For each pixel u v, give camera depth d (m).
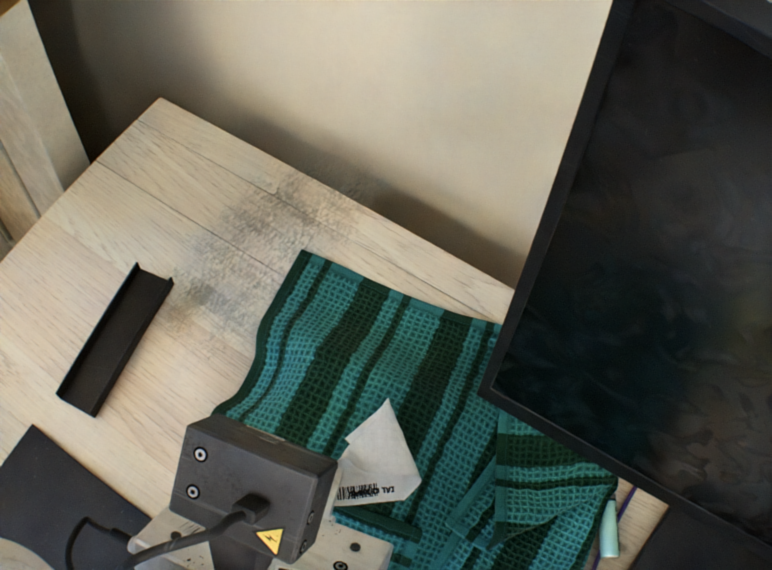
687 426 0.355
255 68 0.738
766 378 0.290
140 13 0.774
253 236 0.642
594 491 0.518
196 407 0.565
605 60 0.220
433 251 0.642
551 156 0.600
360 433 0.525
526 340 0.383
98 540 0.505
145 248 0.632
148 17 0.772
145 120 0.704
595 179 0.265
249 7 0.666
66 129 0.657
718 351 0.297
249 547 0.331
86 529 0.509
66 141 0.666
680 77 0.209
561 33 0.497
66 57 0.966
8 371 0.569
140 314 0.599
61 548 0.499
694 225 0.252
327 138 0.765
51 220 0.643
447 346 0.595
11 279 0.612
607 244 0.289
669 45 0.202
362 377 0.546
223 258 0.630
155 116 0.706
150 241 0.636
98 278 0.616
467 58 0.568
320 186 0.670
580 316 0.338
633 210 0.266
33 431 0.543
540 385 0.412
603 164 0.257
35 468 0.528
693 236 0.257
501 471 0.538
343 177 0.805
